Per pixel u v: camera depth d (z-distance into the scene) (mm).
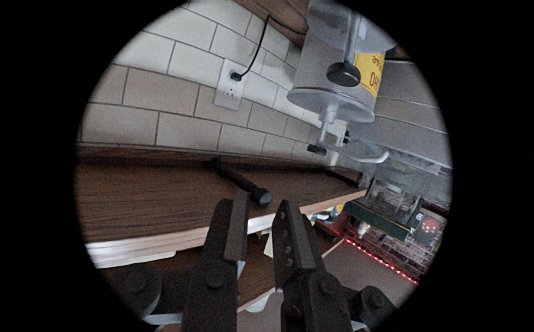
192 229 182
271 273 485
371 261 1432
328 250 670
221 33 298
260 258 541
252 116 443
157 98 280
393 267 1339
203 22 264
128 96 243
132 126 269
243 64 364
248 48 352
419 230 1175
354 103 240
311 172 740
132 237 137
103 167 247
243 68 363
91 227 121
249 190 291
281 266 60
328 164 846
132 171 272
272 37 376
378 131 358
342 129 814
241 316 732
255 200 275
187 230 178
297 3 250
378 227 731
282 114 510
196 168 390
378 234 1501
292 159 629
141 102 263
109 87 214
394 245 1365
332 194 476
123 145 270
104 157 258
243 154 474
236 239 50
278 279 59
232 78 344
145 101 268
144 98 264
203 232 193
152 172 296
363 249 1609
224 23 290
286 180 495
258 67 392
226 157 433
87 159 235
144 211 180
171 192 246
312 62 260
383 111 345
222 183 342
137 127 276
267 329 686
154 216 179
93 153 230
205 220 205
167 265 401
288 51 426
